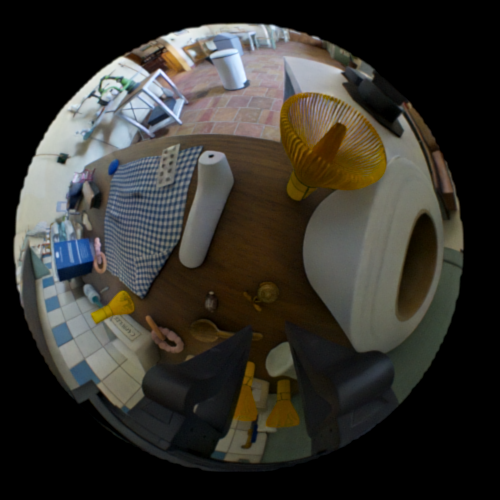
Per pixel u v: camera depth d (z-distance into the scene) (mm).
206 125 993
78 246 228
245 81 732
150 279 193
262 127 892
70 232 226
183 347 215
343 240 60
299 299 153
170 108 834
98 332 236
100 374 108
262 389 162
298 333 58
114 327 187
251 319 171
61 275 148
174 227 177
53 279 192
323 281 86
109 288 264
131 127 963
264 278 159
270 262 155
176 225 175
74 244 213
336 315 68
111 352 210
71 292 261
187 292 188
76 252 215
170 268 189
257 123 895
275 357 149
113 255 231
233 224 159
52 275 196
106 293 278
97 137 581
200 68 794
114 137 826
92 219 258
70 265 179
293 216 142
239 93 847
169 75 910
